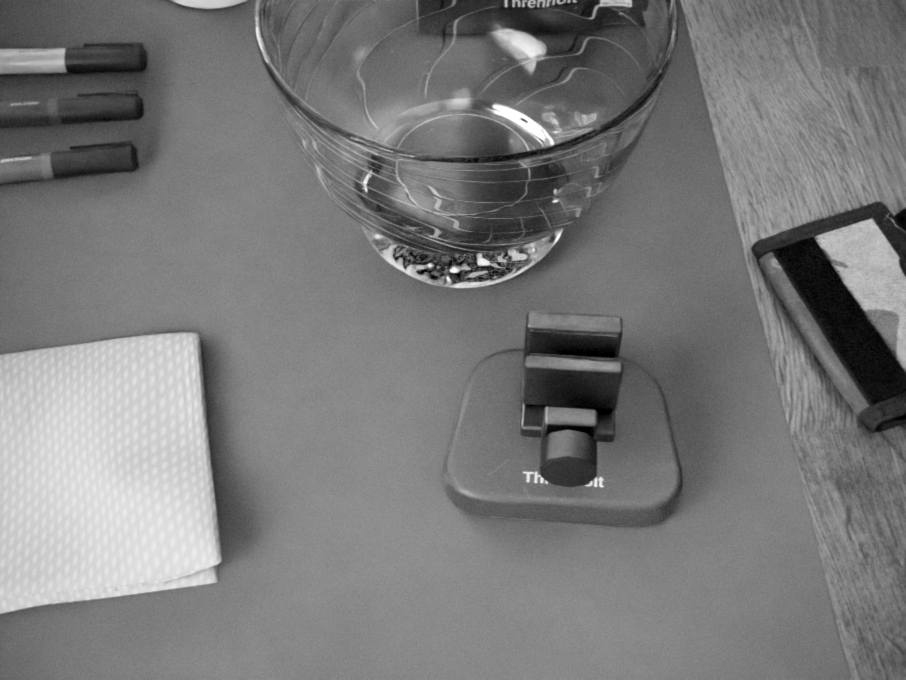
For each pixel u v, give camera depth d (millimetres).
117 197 826
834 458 725
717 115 869
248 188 831
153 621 669
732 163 846
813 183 837
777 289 781
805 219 820
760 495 712
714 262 801
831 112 872
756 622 672
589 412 658
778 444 730
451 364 758
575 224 817
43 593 672
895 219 794
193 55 897
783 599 679
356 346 765
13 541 688
